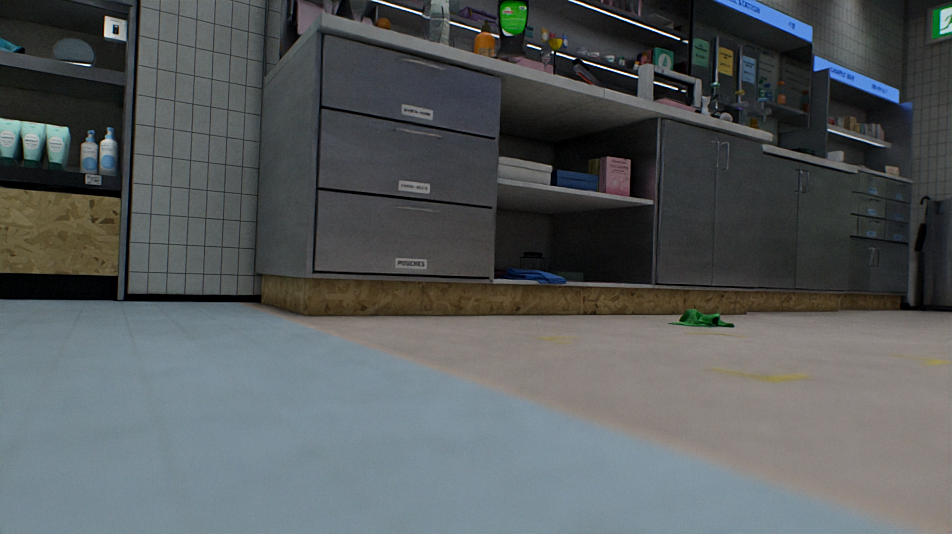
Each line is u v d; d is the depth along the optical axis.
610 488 0.416
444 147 1.965
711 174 2.687
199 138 2.230
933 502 0.413
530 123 2.715
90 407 0.585
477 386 0.774
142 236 2.137
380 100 1.844
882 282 4.273
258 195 2.344
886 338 1.808
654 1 3.404
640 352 1.210
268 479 0.407
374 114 1.835
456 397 0.700
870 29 4.828
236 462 0.439
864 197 4.122
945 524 0.375
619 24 3.173
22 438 0.477
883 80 4.952
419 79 1.914
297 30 2.393
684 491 0.416
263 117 2.323
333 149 1.768
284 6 2.365
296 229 1.853
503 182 2.125
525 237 3.008
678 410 0.677
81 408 0.579
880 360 1.236
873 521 0.375
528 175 2.240
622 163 2.550
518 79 2.113
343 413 0.601
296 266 1.837
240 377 0.771
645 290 2.556
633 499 0.397
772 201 3.258
